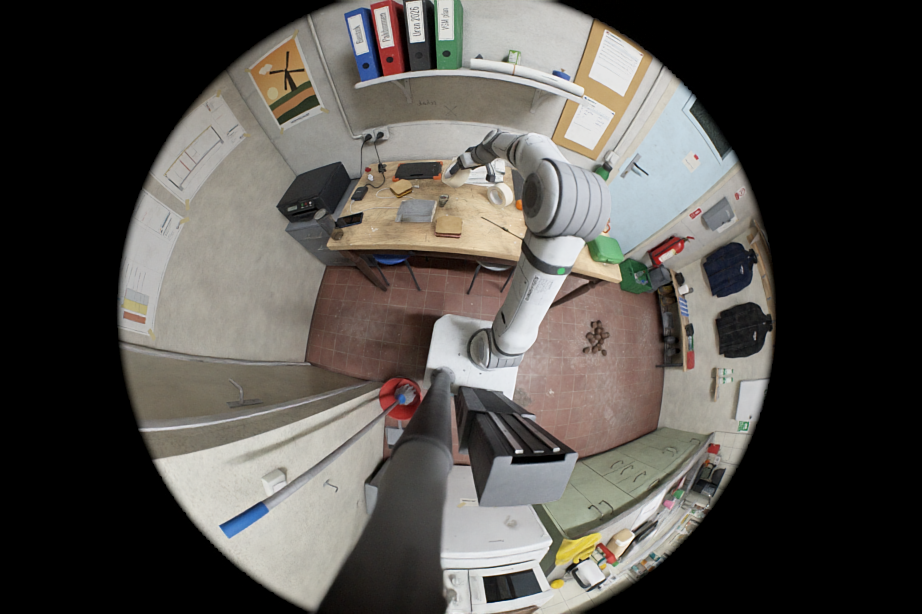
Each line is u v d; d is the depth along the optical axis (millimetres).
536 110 447
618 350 1287
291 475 279
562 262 193
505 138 250
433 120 601
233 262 564
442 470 89
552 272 205
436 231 674
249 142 326
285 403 444
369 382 1181
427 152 814
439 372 609
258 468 179
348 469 620
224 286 524
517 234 706
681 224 556
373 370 1312
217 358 457
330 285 1492
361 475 741
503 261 808
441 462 97
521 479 154
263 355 859
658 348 1252
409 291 1457
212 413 165
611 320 1361
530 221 185
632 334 1316
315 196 726
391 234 714
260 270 794
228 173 312
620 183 651
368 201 775
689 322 868
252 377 536
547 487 147
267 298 891
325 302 1453
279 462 256
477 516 546
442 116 575
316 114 436
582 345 1318
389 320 1403
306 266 1268
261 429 248
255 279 763
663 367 1186
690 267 822
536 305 260
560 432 1146
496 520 505
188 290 277
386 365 1321
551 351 1318
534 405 1221
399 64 202
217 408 197
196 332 337
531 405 1222
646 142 287
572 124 440
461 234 706
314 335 1382
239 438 167
